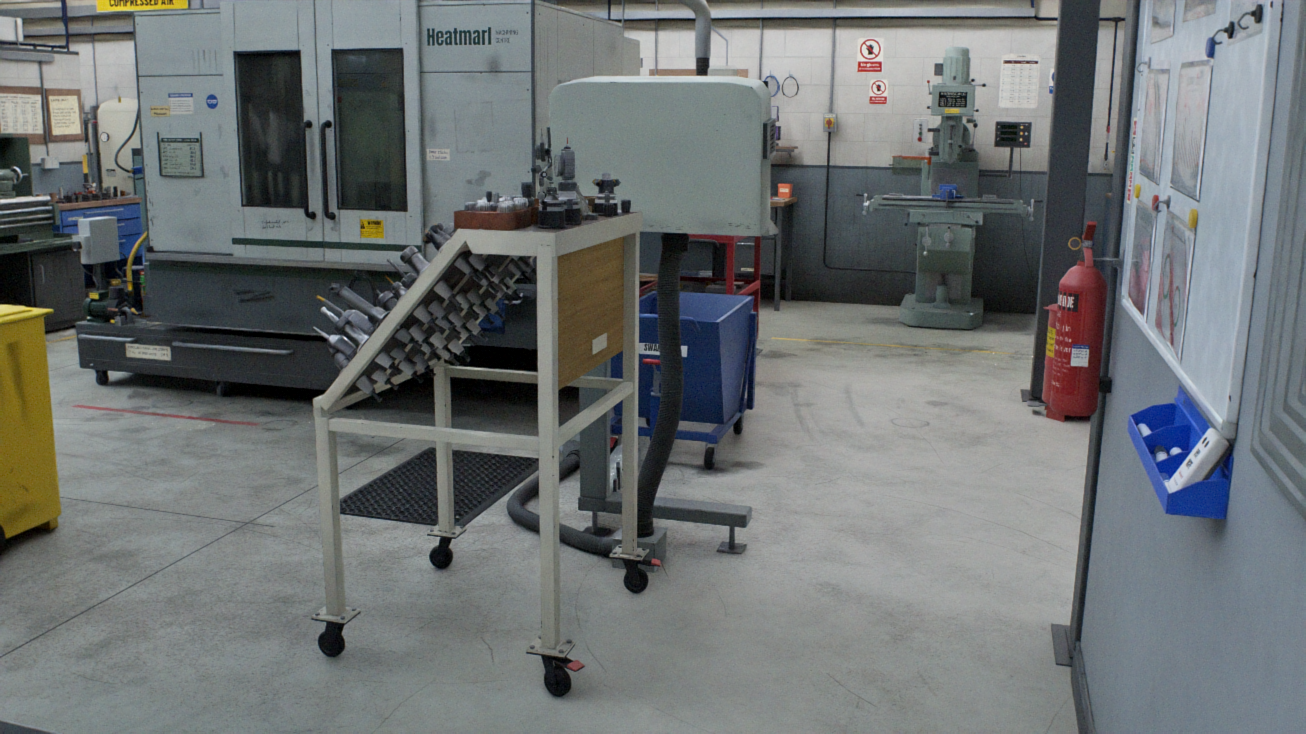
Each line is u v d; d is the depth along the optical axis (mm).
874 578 3738
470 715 2839
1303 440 1110
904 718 2847
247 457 4978
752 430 5531
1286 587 1181
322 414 2978
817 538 4097
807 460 5048
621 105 3565
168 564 3763
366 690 2954
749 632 3331
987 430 5576
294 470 4805
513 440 2832
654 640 3273
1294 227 1188
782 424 5647
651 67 9550
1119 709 2247
